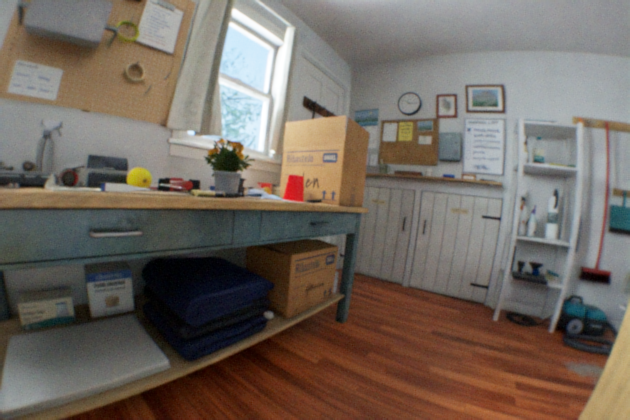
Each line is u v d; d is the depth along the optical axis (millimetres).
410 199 2255
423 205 2180
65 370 458
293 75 1625
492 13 1222
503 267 1705
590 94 1169
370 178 2498
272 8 1522
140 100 979
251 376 927
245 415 712
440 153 1992
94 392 448
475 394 809
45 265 343
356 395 861
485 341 1243
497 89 1671
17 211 291
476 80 1785
